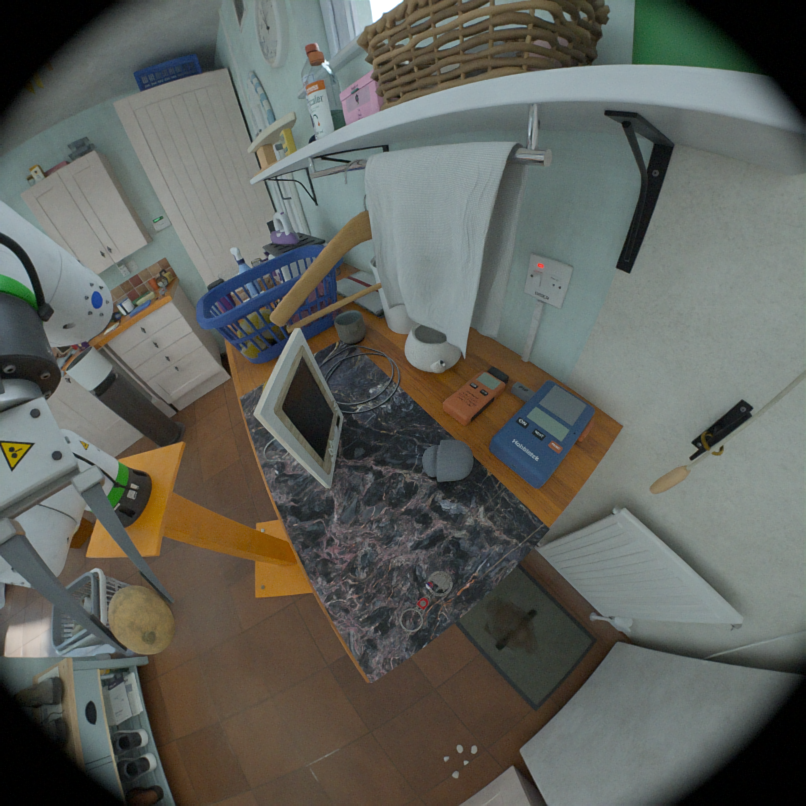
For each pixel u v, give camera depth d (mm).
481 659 766
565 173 272
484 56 123
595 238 298
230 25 512
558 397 430
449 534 353
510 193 200
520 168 175
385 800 416
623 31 100
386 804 405
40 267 104
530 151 140
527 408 424
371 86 271
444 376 559
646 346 316
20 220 78
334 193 819
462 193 198
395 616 287
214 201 1254
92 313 177
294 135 767
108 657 685
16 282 74
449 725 607
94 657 622
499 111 151
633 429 402
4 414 67
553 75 90
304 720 639
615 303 328
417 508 385
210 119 919
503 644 786
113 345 1284
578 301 383
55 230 828
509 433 399
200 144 983
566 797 231
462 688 700
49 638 664
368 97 292
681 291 234
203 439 1698
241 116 1002
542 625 805
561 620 800
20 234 79
